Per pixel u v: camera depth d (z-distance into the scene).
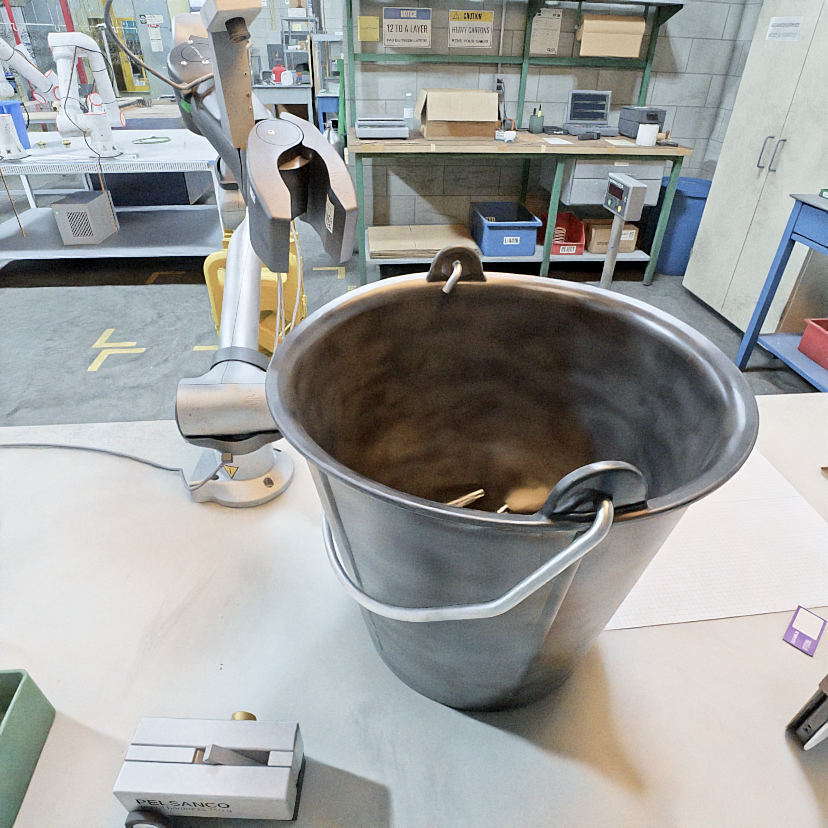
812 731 0.392
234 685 0.444
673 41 3.462
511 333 0.495
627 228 3.505
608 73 3.541
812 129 2.387
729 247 3.011
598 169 3.161
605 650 0.475
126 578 0.529
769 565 0.552
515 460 0.549
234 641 0.477
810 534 0.588
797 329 2.705
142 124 4.041
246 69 0.436
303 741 0.409
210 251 3.363
